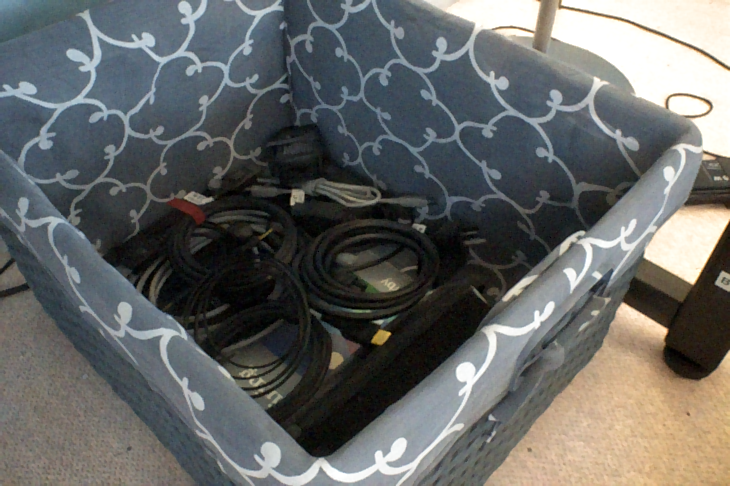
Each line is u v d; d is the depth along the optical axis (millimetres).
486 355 332
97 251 683
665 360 638
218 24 647
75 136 599
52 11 656
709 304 554
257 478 310
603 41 1045
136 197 691
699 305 562
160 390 371
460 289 571
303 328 538
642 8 1118
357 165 759
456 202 664
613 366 634
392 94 655
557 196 563
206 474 465
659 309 603
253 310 576
